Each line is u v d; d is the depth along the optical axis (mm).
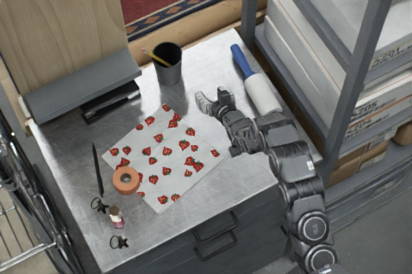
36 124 1740
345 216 2460
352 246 2559
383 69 1455
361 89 1457
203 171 1685
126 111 1754
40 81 1605
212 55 1821
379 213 2611
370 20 1224
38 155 2714
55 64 1582
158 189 1666
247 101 1765
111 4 1508
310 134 1916
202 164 1692
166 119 1743
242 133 1377
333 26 1485
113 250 1604
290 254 2502
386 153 2143
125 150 1708
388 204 2626
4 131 1737
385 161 2132
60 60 1579
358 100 1617
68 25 1491
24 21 1406
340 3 1422
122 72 1639
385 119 1788
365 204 2478
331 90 1646
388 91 1629
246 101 1765
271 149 1177
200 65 1809
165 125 1736
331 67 1654
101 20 1536
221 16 1946
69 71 1632
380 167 2124
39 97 1612
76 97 1611
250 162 1696
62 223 2380
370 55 1327
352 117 1655
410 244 2559
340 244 2562
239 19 1978
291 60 1791
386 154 2142
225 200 1655
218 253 1837
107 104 1709
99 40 1593
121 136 1725
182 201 1655
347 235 2577
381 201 2482
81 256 2545
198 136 1723
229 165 1692
